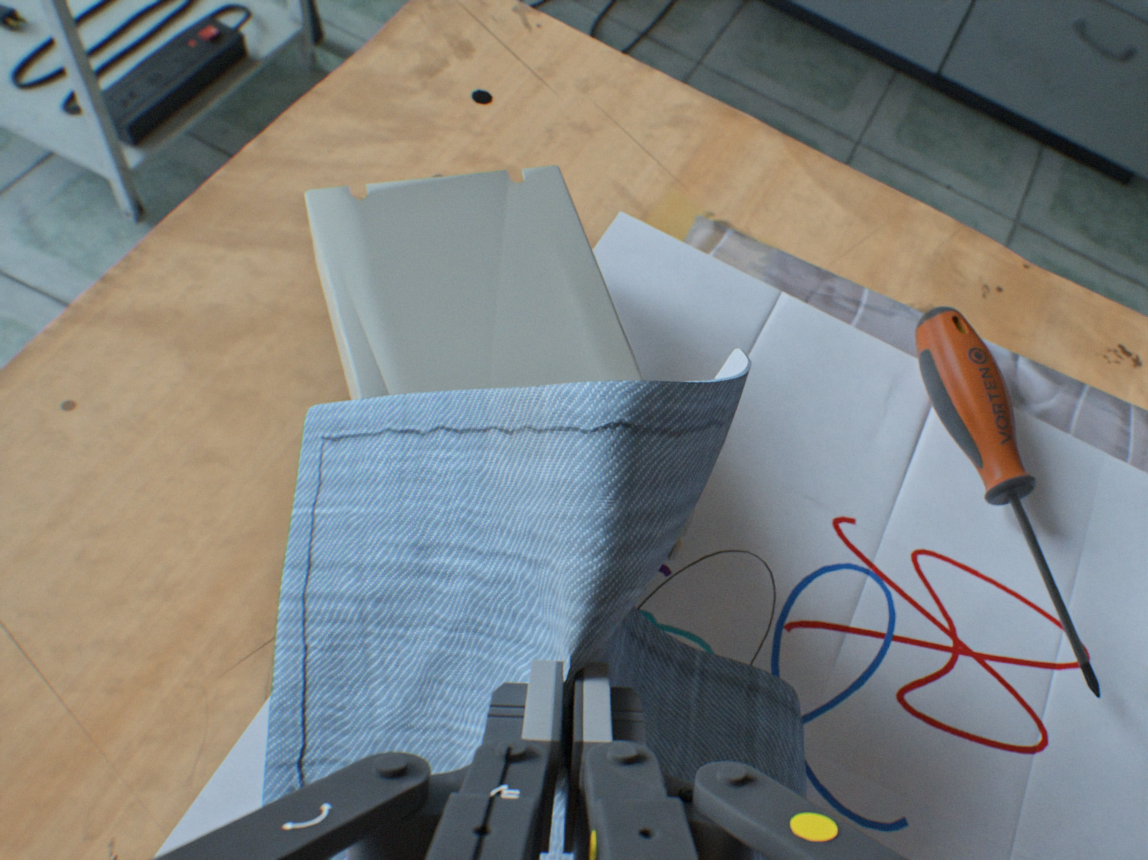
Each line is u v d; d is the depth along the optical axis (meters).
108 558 0.271
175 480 0.286
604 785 0.164
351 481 0.257
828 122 1.731
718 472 0.334
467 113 0.384
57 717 0.250
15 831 0.236
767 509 0.332
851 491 0.344
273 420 0.303
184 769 0.251
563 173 0.382
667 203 0.388
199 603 0.272
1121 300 1.702
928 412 0.370
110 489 0.280
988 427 0.345
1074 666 0.333
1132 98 1.666
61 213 1.263
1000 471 0.342
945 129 1.805
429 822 0.158
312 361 0.316
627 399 0.204
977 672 0.322
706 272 0.375
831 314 0.382
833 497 0.341
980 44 1.691
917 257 0.409
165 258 0.320
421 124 0.375
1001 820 0.300
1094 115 1.713
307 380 0.312
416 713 0.251
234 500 0.288
